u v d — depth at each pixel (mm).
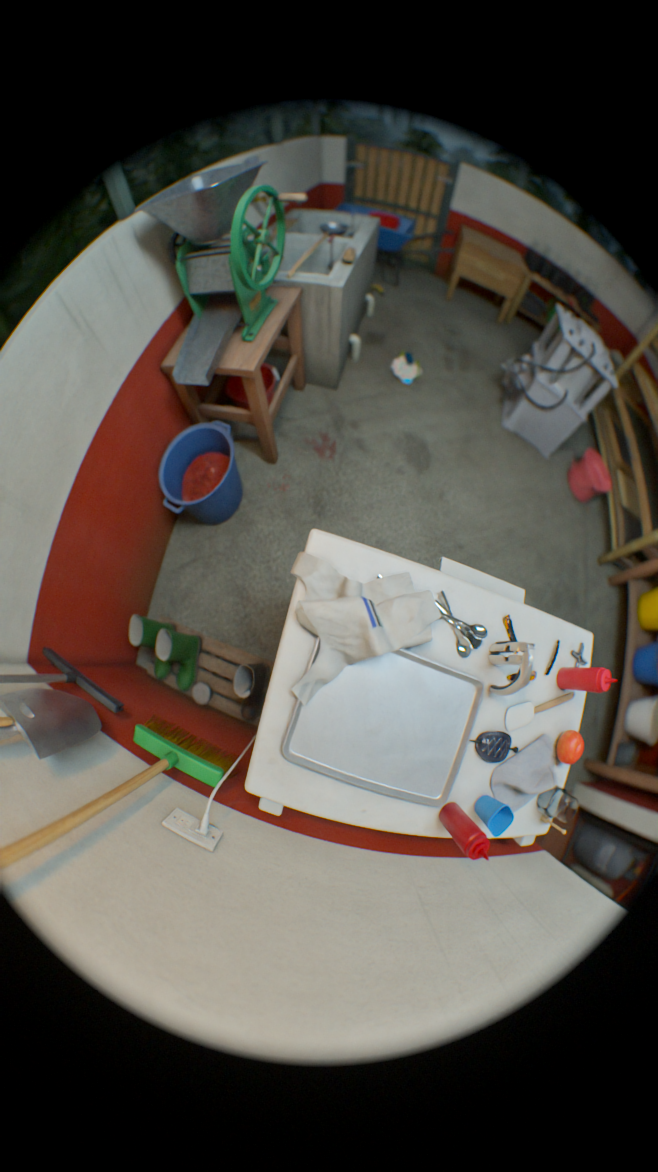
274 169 846
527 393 1369
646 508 1065
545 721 587
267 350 1021
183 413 1335
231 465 1257
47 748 335
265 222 611
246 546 1560
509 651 581
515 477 1640
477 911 353
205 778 616
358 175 1252
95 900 185
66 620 873
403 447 1662
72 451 729
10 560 558
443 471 1636
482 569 1534
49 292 354
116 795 369
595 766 1172
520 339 1927
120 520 1109
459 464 1647
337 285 1035
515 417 1586
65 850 227
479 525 1578
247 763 912
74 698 537
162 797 528
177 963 164
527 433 1626
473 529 1574
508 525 1580
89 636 1030
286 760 587
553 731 581
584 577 1523
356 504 1597
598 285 1073
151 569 1453
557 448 1698
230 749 971
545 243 1105
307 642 631
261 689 1289
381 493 1608
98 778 452
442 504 1599
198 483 1413
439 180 1071
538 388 1284
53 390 550
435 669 617
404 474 1630
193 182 460
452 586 650
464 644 623
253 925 286
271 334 1011
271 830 583
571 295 1356
